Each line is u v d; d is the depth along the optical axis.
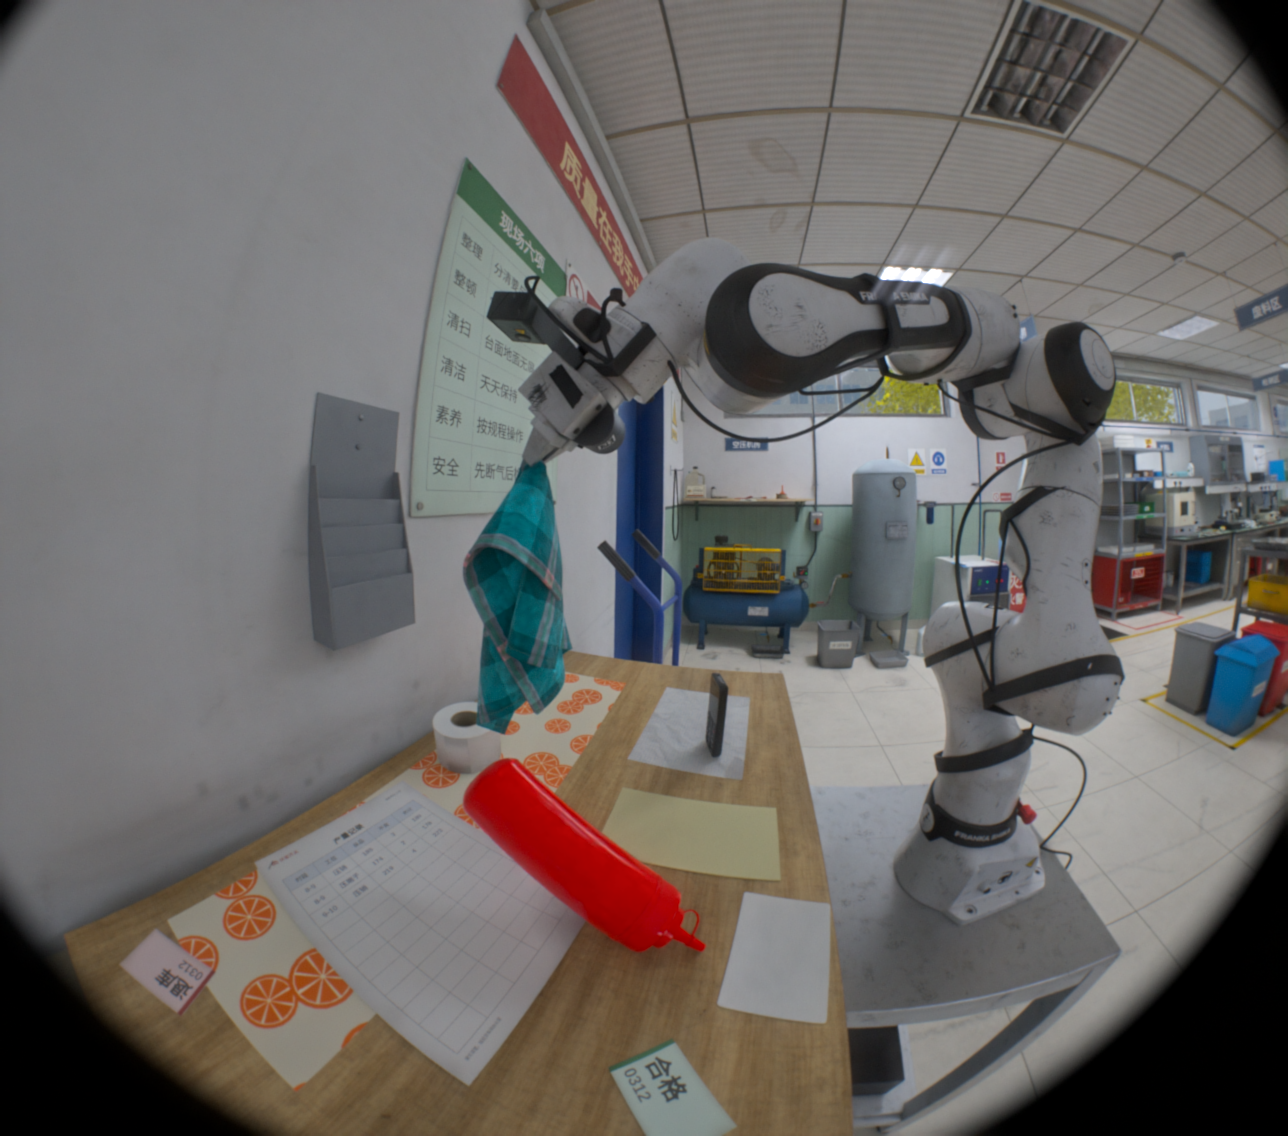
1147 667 0.941
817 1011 0.088
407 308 0.497
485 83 0.578
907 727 1.438
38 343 0.084
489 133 0.626
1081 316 1.742
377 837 0.249
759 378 0.236
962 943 0.126
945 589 2.394
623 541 2.302
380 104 0.364
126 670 0.142
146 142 0.119
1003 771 0.209
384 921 0.157
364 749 0.377
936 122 0.880
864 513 2.534
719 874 0.245
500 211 0.696
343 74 0.290
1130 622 1.520
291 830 0.216
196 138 0.163
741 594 2.860
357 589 0.373
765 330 0.218
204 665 0.215
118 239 0.129
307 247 0.325
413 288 0.504
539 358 0.896
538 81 0.776
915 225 1.525
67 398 0.114
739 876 0.239
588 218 1.191
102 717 0.108
